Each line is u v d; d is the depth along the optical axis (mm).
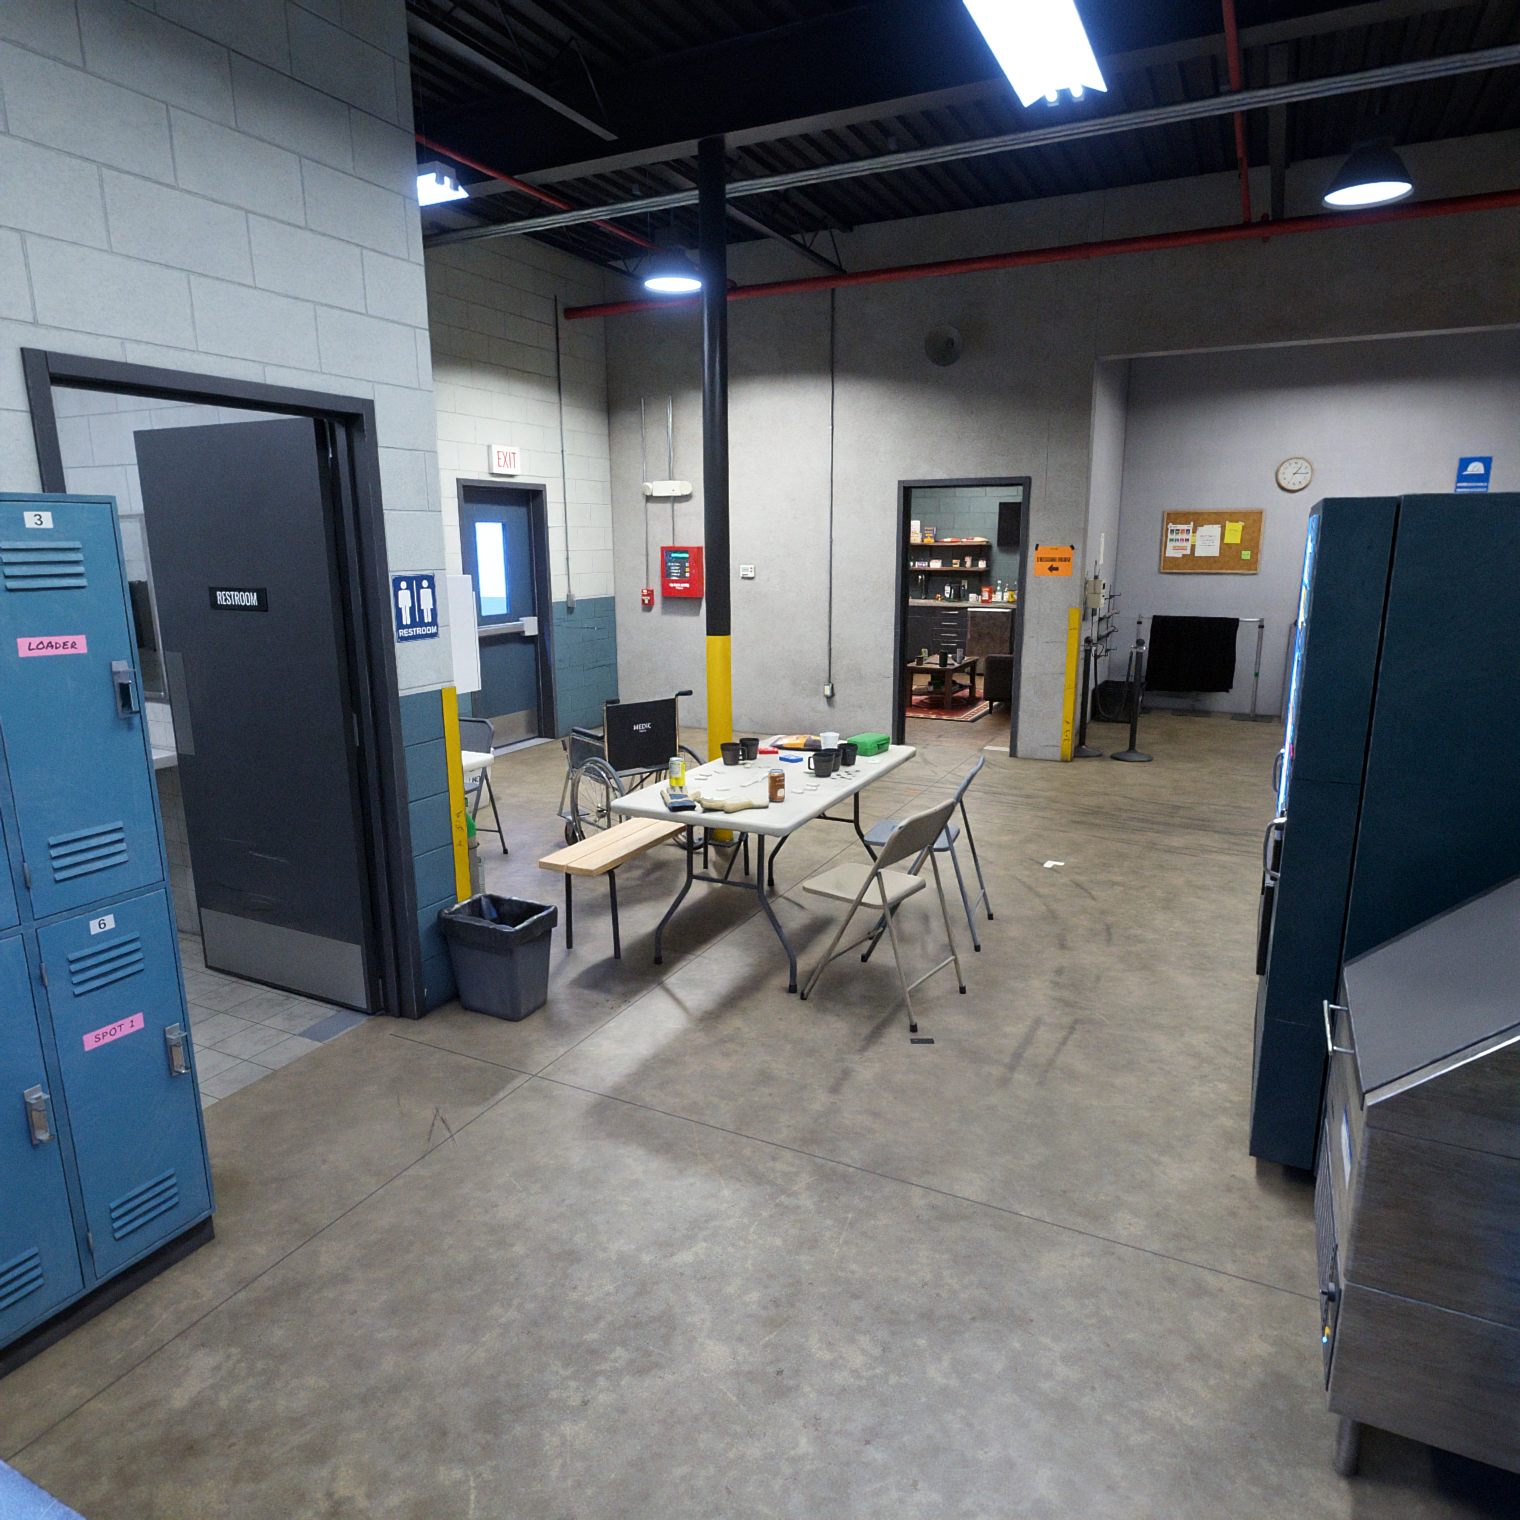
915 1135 2985
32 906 2079
